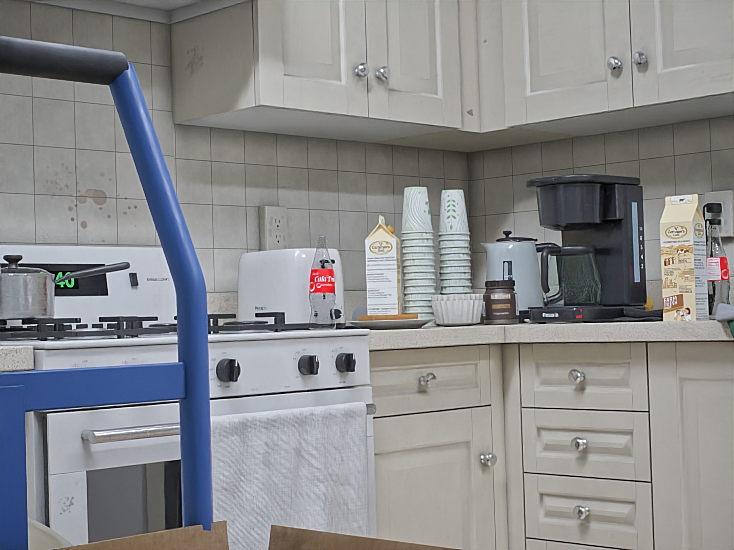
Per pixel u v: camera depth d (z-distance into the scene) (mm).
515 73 3417
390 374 2865
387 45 3268
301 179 3474
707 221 3352
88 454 2217
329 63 3116
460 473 3005
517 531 3096
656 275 3493
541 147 3763
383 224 3134
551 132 3565
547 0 3345
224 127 3284
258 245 3360
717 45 3005
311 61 3075
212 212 3260
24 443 958
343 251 3571
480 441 3056
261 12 2971
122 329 2349
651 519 2836
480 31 3527
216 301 3241
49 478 2164
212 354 2419
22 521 954
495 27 3490
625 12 3178
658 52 3115
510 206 3843
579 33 3275
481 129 3525
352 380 2668
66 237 2963
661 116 3325
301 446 2478
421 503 2908
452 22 3434
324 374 2614
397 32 3288
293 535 1068
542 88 3365
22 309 2545
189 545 1049
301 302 2990
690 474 2776
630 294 3039
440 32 3400
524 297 3373
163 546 1030
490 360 3097
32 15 2925
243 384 2468
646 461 2845
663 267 2777
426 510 2918
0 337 2477
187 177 3210
